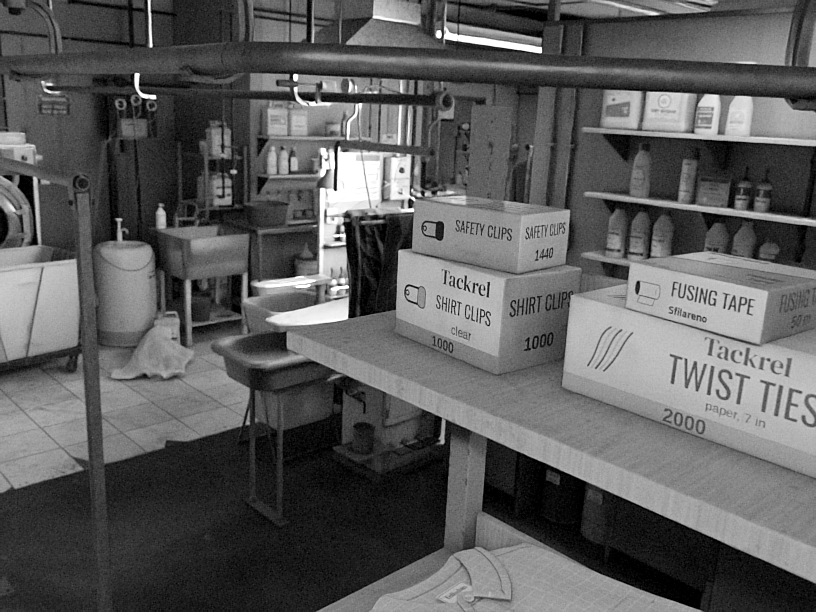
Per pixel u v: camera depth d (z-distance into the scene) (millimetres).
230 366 3308
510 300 559
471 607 664
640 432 478
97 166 7017
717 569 2038
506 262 570
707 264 495
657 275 477
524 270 572
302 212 6962
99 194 6887
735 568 2000
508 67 795
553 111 3778
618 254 3505
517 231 560
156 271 6895
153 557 3152
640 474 420
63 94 6683
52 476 3778
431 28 4002
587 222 3748
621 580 3153
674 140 3362
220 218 7070
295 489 3770
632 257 3444
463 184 10543
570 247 3841
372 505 3654
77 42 6676
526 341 580
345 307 3661
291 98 2630
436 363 590
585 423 488
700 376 467
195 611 2830
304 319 3419
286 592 2968
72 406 4642
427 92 2156
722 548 2019
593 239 3736
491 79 804
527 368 589
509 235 565
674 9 6202
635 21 3422
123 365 5400
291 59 802
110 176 6868
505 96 8650
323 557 3211
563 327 605
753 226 3160
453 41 7915
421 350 621
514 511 3663
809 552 357
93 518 1863
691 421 476
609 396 519
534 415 497
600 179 3662
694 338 467
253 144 6547
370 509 3617
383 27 3298
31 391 4846
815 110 808
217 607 2859
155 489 3703
